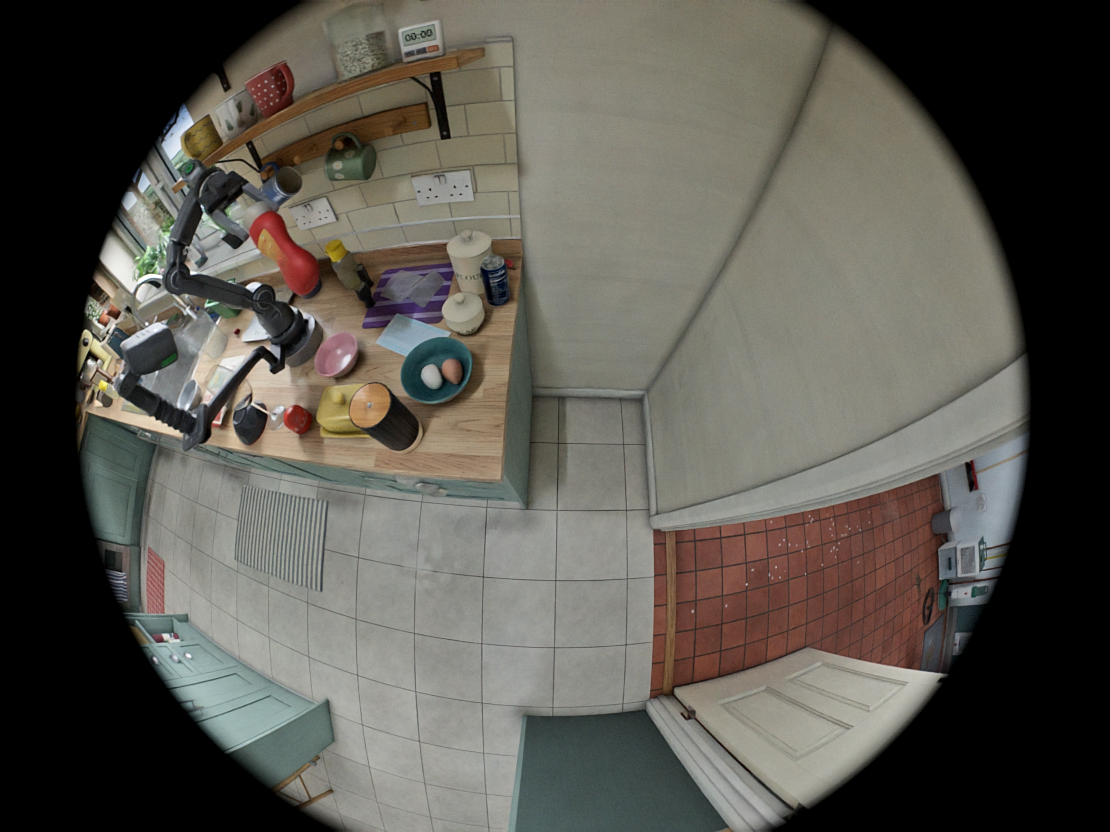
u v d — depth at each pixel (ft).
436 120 1.452
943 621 2.782
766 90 1.046
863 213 0.943
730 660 3.559
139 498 3.488
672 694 3.377
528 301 3.303
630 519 4.590
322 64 0.839
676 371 3.957
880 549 4.099
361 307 2.408
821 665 2.680
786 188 1.522
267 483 4.484
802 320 1.636
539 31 0.945
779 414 1.918
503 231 2.415
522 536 4.456
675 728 2.436
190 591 3.153
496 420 2.017
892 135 0.530
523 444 3.692
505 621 3.915
